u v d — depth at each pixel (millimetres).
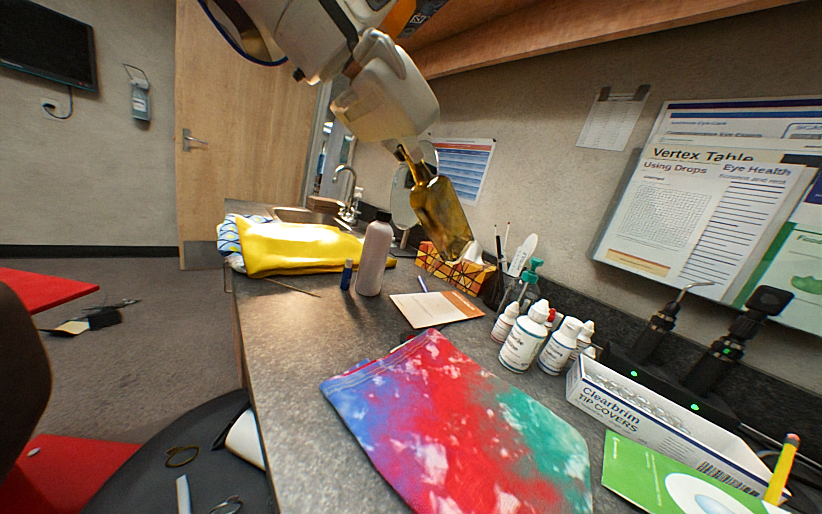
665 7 268
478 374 266
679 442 195
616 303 432
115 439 576
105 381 710
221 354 987
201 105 1255
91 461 509
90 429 577
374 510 127
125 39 1090
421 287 521
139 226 1447
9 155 975
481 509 133
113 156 1237
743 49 292
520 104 571
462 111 713
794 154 253
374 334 311
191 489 246
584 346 358
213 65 1217
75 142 1112
